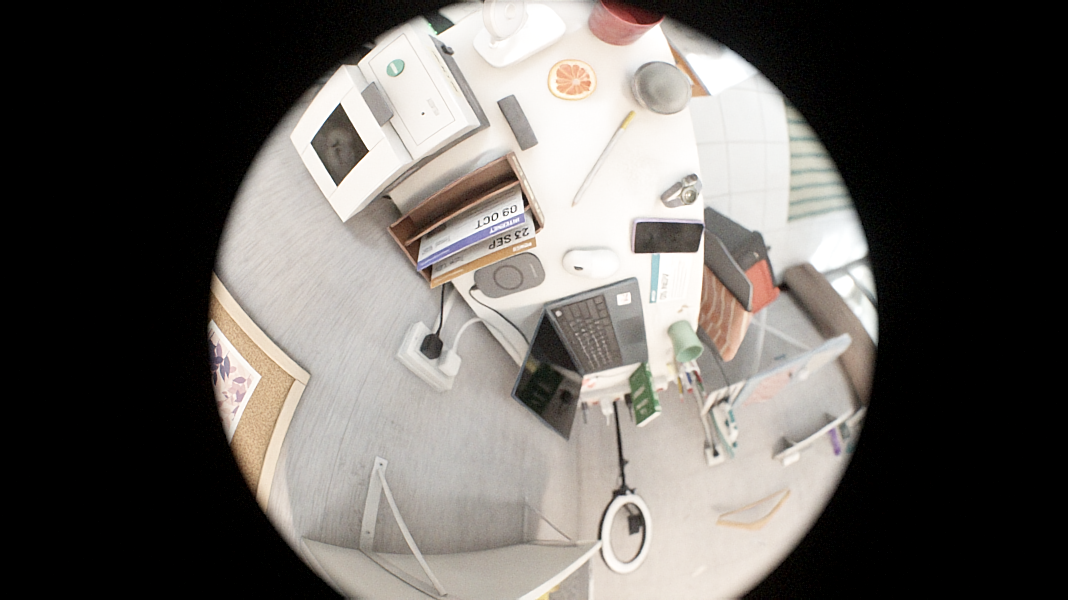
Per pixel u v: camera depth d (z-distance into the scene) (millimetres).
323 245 236
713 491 764
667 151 280
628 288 478
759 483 654
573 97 230
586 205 369
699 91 242
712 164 786
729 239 759
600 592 619
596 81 207
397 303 376
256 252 128
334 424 210
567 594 324
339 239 265
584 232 408
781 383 735
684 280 468
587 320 553
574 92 225
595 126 267
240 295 108
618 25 101
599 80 208
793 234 924
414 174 317
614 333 587
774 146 580
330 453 188
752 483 676
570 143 291
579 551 382
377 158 179
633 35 117
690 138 253
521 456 650
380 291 342
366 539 167
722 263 503
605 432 1234
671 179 315
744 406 863
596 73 200
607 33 128
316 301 222
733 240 738
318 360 212
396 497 252
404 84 134
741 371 1075
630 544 763
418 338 368
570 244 428
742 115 535
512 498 532
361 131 149
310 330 208
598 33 137
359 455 228
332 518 144
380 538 189
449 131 189
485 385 587
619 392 791
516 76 208
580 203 367
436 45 126
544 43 153
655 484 929
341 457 201
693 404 1111
